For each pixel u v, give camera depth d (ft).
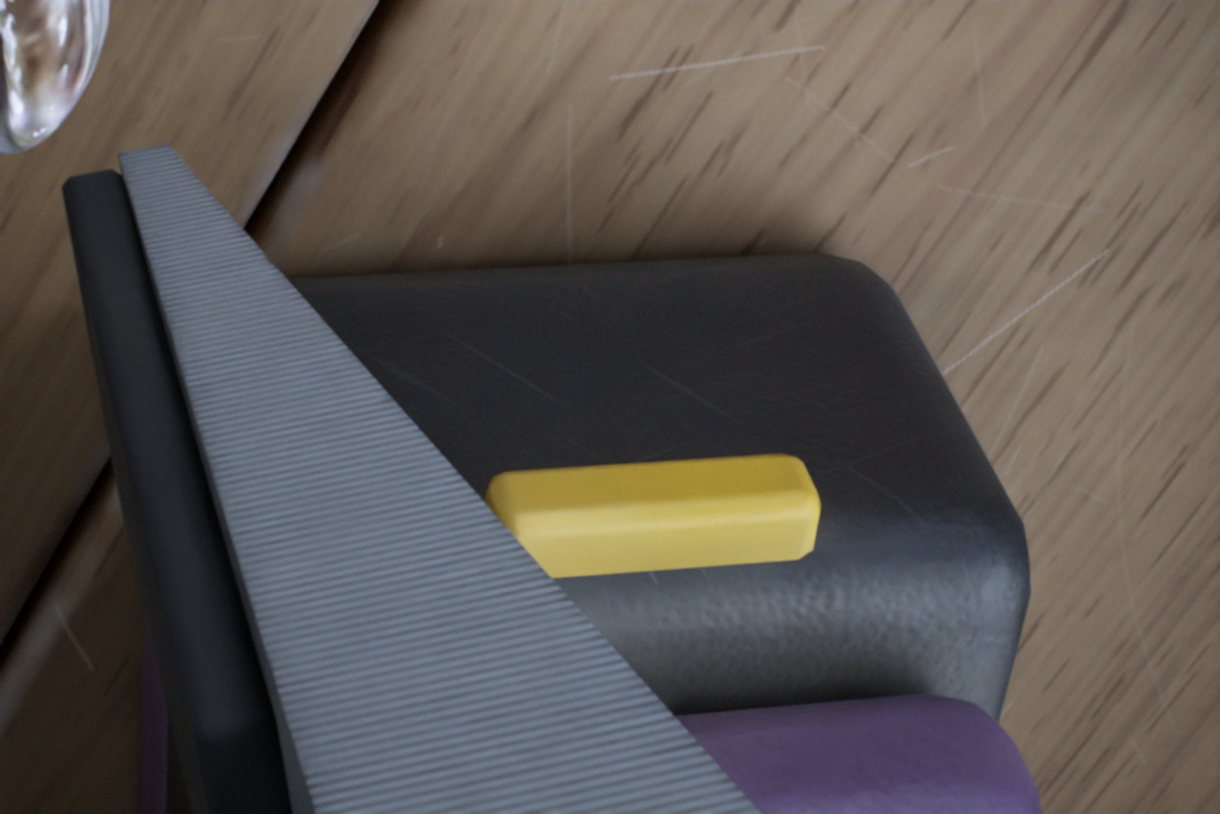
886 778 0.846
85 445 0.986
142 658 1.046
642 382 0.922
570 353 0.930
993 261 1.033
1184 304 1.065
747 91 0.968
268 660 0.242
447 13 0.925
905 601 0.882
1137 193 1.031
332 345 0.288
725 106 0.970
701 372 0.930
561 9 0.934
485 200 0.969
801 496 0.864
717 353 0.938
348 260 0.970
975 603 0.888
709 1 0.945
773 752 0.849
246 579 0.252
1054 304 1.051
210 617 0.260
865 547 0.878
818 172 0.994
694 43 0.953
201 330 0.294
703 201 0.990
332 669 0.239
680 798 0.220
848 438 0.911
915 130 0.993
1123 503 1.115
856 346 0.949
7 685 1.043
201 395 0.282
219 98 0.922
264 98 0.925
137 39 0.903
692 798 0.220
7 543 1.001
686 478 0.863
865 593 0.877
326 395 0.280
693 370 0.930
